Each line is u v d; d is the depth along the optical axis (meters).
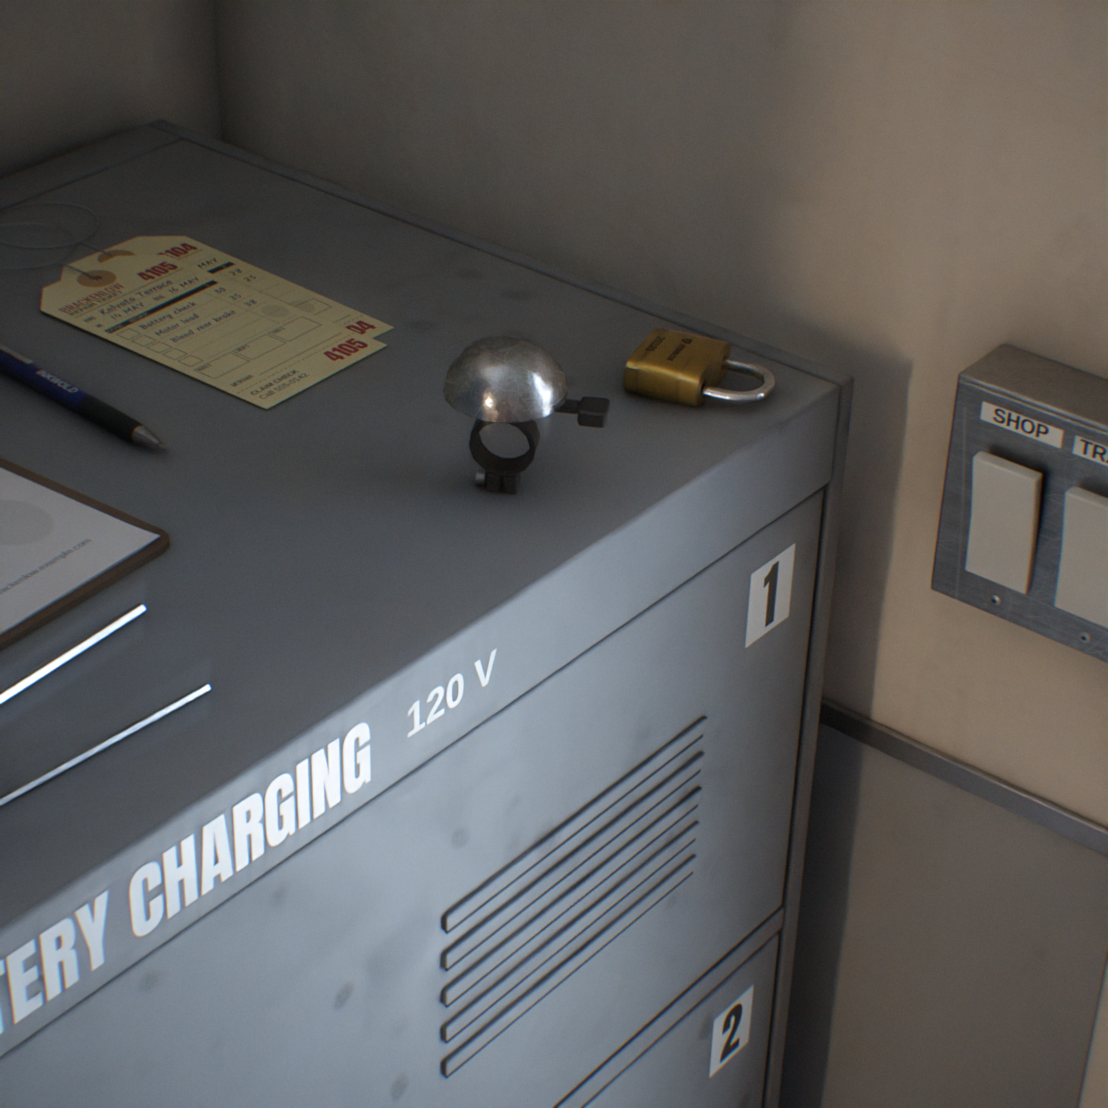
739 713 1.113
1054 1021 1.245
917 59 1.063
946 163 1.076
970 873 1.240
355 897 0.909
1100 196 1.033
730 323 1.194
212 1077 0.876
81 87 1.282
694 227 1.184
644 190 1.195
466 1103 1.038
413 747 0.900
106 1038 0.817
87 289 1.129
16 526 0.946
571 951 1.065
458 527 0.961
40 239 1.178
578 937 1.065
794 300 1.163
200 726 0.844
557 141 1.218
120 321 1.102
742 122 1.139
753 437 1.030
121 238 1.181
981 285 1.090
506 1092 1.064
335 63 1.297
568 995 1.078
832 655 1.242
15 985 0.765
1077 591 1.067
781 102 1.120
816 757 1.277
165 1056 0.848
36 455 1.000
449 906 0.967
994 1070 1.287
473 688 0.919
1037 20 1.018
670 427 1.035
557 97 1.206
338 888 0.898
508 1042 1.048
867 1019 1.334
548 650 0.953
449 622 0.904
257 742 0.837
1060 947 1.221
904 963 1.298
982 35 1.037
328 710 0.854
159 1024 0.839
